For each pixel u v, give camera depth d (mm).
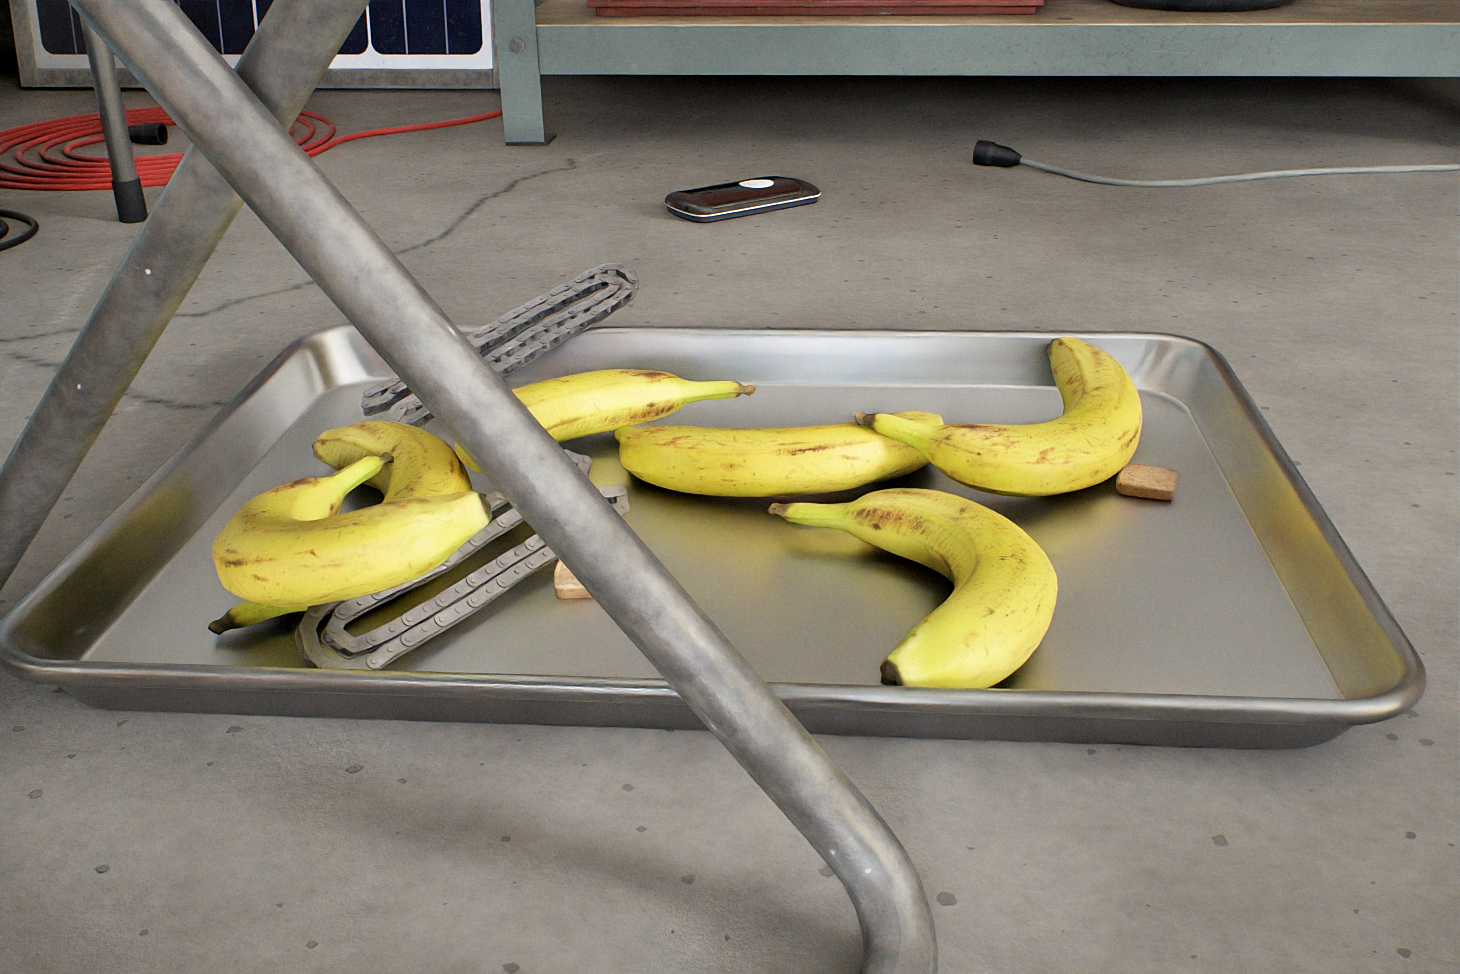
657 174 1130
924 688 422
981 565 475
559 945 367
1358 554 546
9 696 476
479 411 331
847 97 1407
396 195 1084
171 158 1207
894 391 703
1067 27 1136
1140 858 393
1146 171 1107
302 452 650
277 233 329
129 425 686
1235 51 1128
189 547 568
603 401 635
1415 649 485
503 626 509
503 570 528
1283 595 518
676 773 431
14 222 1034
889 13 1198
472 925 374
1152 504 586
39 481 412
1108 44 1138
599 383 638
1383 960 357
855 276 878
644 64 1191
